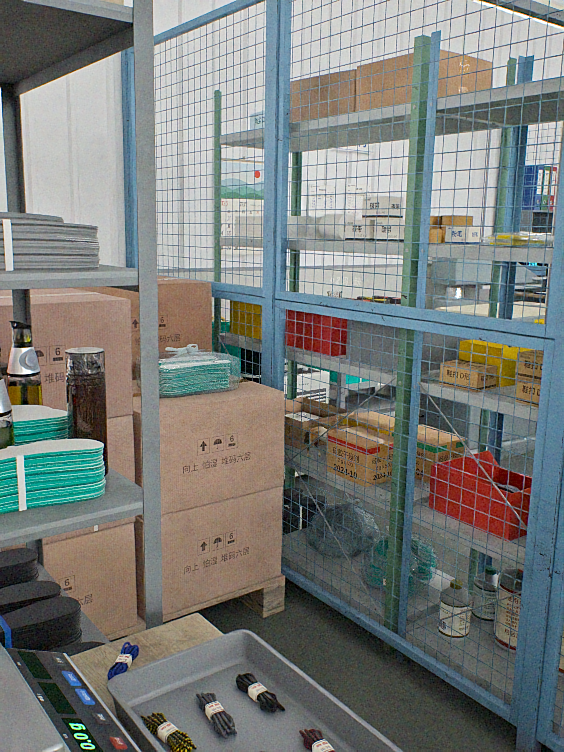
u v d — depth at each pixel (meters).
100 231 3.580
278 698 1.065
